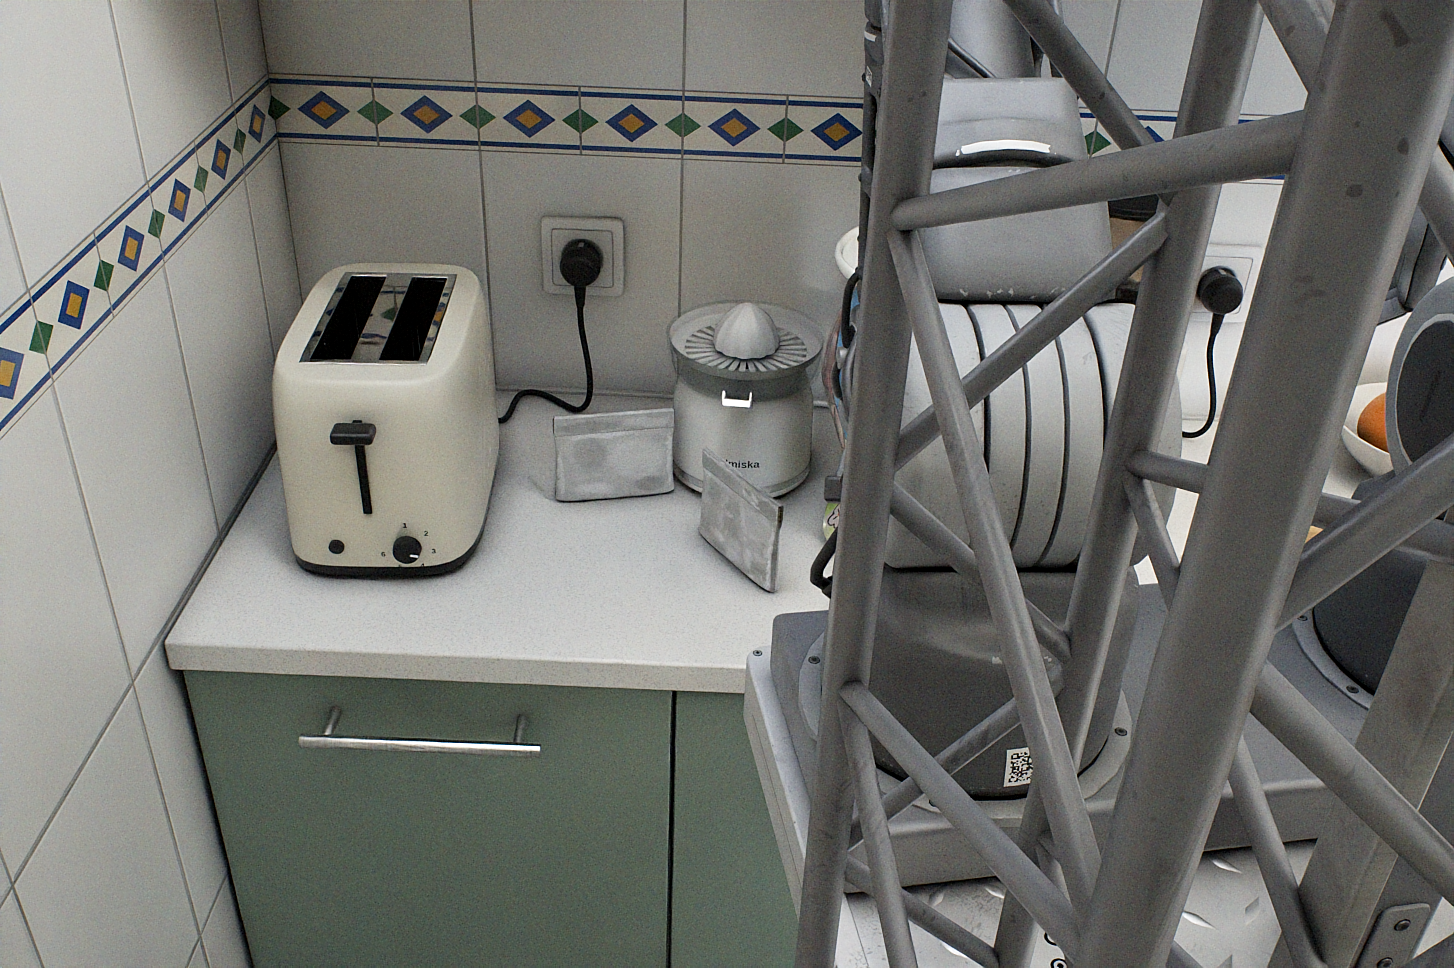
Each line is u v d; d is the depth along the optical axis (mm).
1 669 853
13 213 844
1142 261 234
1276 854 217
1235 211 1339
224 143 1184
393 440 1093
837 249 1112
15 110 841
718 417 1238
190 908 1182
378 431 1089
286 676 1126
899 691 583
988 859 192
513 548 1215
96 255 955
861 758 268
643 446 1264
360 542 1143
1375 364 1427
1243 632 125
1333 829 203
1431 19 95
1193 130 222
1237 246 1352
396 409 1082
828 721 281
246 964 1332
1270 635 128
